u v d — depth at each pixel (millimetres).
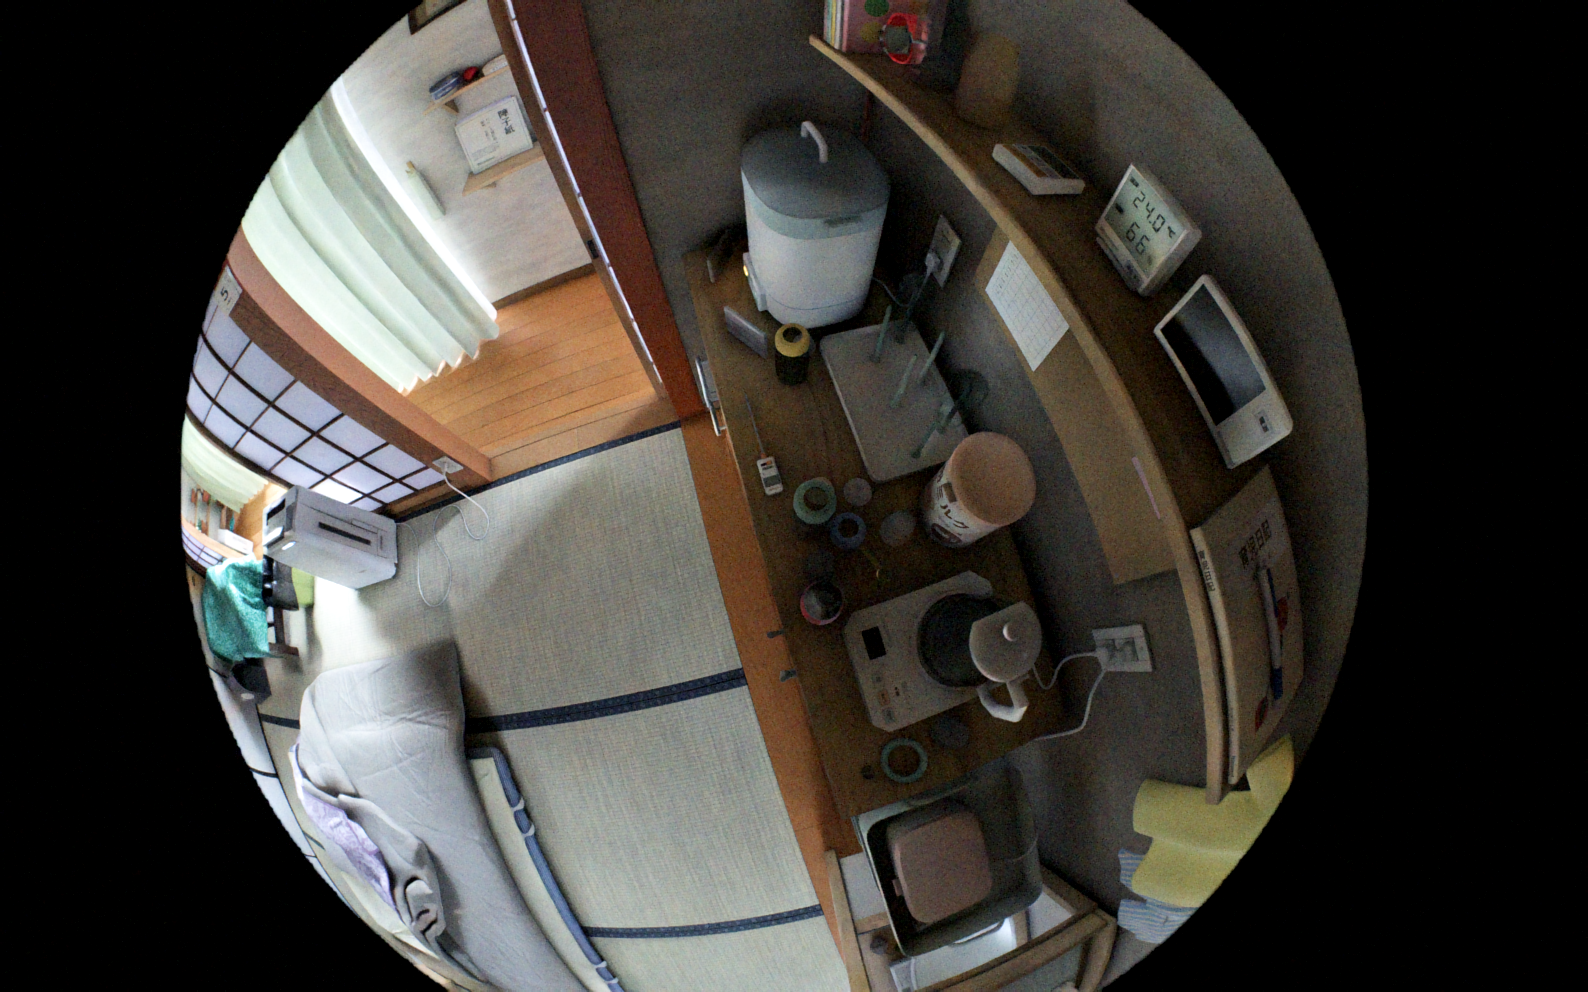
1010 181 312
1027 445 653
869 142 783
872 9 345
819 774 1316
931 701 607
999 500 568
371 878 786
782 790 1301
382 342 1479
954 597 655
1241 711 157
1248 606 181
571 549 1572
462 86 810
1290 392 183
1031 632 470
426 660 1359
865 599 704
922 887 558
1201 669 196
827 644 683
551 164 723
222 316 339
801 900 1155
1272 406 161
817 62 594
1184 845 213
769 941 1089
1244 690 162
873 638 640
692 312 1207
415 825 1042
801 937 1094
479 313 1713
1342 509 122
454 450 1418
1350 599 88
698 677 1429
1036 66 302
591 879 1170
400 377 1745
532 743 1345
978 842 582
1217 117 116
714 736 1366
